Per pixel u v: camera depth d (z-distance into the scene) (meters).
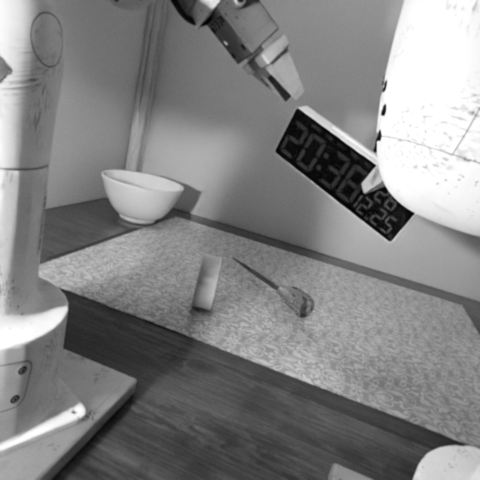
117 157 0.981
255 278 0.702
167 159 1.020
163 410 0.358
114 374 0.365
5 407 0.260
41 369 0.276
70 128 0.802
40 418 0.292
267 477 0.316
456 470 0.235
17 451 0.272
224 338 0.492
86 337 0.434
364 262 0.929
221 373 0.427
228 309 0.567
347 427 0.393
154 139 1.019
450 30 0.143
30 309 0.281
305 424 0.383
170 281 0.612
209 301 0.522
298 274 0.773
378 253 0.916
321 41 0.866
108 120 0.908
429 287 0.891
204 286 0.515
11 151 0.232
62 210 0.819
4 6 0.208
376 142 0.188
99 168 0.927
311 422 0.387
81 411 0.309
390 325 0.644
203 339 0.479
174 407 0.365
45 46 0.227
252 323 0.544
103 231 0.757
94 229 0.756
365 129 0.875
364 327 0.615
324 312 0.633
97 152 0.903
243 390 0.409
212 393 0.394
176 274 0.641
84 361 0.372
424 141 0.155
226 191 0.991
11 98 0.222
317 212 0.938
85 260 0.615
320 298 0.684
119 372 0.369
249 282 0.679
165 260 0.687
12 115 0.225
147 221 0.853
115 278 0.580
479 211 0.158
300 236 0.960
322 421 0.392
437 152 0.153
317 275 0.793
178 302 0.553
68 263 0.592
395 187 0.178
